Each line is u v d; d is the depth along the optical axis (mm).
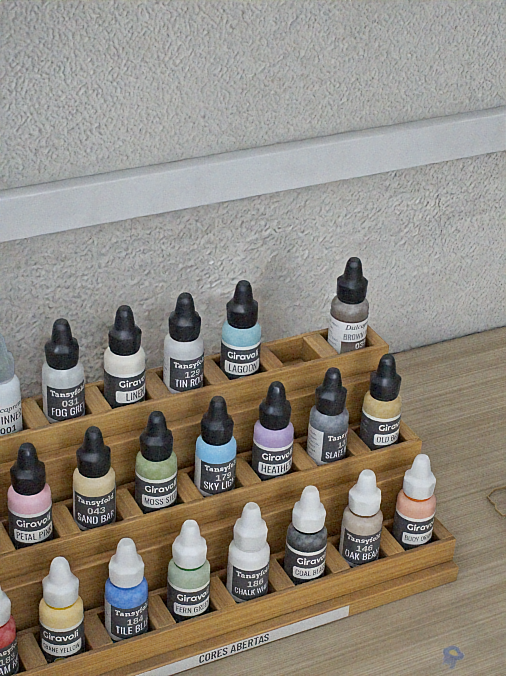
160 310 1005
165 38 895
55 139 895
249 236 1008
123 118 910
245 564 821
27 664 779
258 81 944
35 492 785
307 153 974
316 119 983
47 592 766
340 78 974
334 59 964
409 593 883
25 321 956
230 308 858
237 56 927
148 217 959
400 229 1073
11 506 790
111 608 794
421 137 1015
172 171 930
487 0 999
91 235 945
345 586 862
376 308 1103
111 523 817
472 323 1164
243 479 859
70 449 832
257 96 950
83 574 813
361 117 1000
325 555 852
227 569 837
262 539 818
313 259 1047
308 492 826
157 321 1009
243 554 820
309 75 961
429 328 1143
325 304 1076
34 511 788
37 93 873
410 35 984
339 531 899
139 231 961
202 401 865
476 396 1082
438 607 878
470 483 988
